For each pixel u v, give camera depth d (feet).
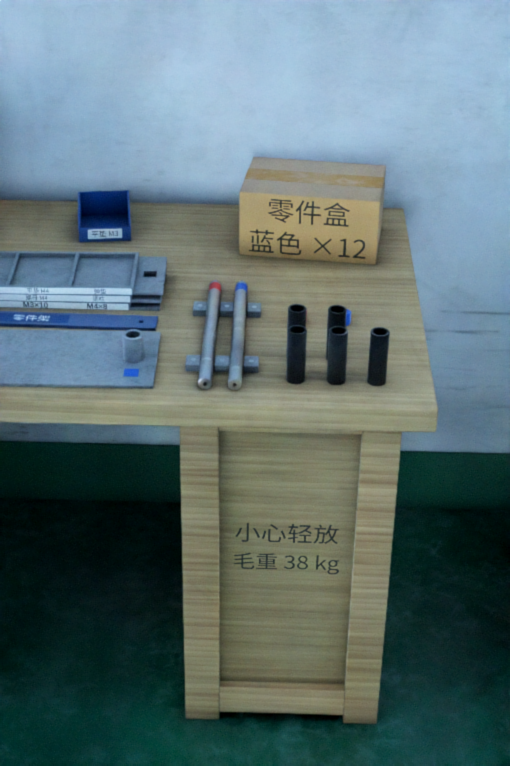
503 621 8.420
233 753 7.462
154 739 7.544
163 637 8.261
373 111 7.868
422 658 8.127
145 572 8.791
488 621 8.418
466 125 7.898
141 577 8.747
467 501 9.373
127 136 7.996
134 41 7.682
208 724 7.646
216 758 7.429
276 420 6.235
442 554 8.984
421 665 8.075
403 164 8.042
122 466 9.295
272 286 7.220
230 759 7.424
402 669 8.044
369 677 7.462
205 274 7.333
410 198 8.160
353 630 7.277
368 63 7.713
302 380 6.364
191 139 7.994
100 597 8.574
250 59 7.720
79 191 8.198
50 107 7.911
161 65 7.754
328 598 7.236
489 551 9.017
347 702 7.572
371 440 6.598
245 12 7.574
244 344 6.680
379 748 7.505
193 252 7.566
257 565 7.125
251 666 7.523
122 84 7.823
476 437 9.095
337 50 7.677
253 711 7.632
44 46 7.713
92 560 8.891
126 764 7.385
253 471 6.793
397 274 7.358
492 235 8.278
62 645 8.190
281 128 7.941
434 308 8.567
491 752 7.488
